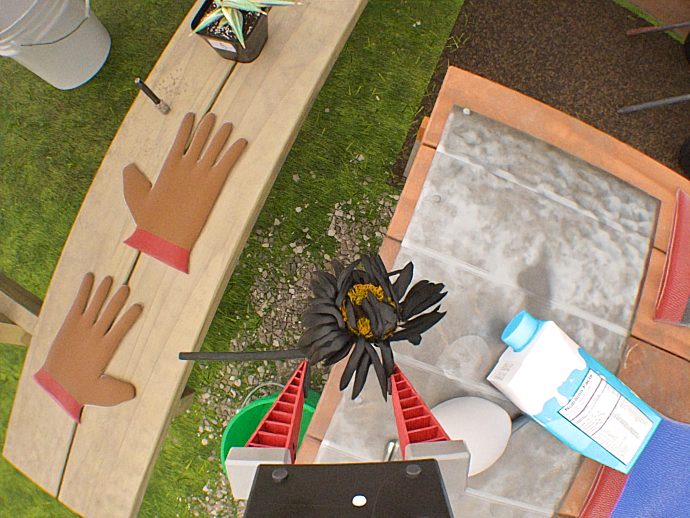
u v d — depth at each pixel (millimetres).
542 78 1038
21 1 884
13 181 1080
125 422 557
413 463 142
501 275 339
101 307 571
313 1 613
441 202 347
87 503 545
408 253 344
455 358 334
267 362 993
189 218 575
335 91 1056
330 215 1022
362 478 136
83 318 568
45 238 1054
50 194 1067
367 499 125
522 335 290
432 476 134
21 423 563
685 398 318
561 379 263
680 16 968
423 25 1068
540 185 345
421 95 1045
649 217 337
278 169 611
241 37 501
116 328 561
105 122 1081
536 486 318
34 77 1118
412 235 346
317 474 139
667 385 321
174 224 576
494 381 304
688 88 1019
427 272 342
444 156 351
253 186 583
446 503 120
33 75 1119
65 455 556
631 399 259
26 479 983
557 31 1053
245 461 155
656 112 1015
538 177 346
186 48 614
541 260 339
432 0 1077
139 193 583
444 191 348
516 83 1039
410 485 131
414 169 351
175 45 616
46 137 1088
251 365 994
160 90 608
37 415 563
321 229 1020
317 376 985
